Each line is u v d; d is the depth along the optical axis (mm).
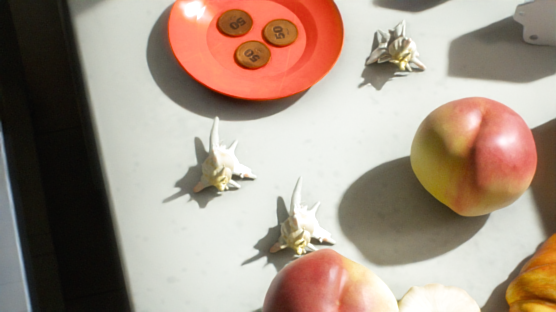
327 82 879
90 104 852
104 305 1743
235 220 813
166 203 815
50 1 2020
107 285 1760
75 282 1758
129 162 829
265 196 825
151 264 790
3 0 1637
